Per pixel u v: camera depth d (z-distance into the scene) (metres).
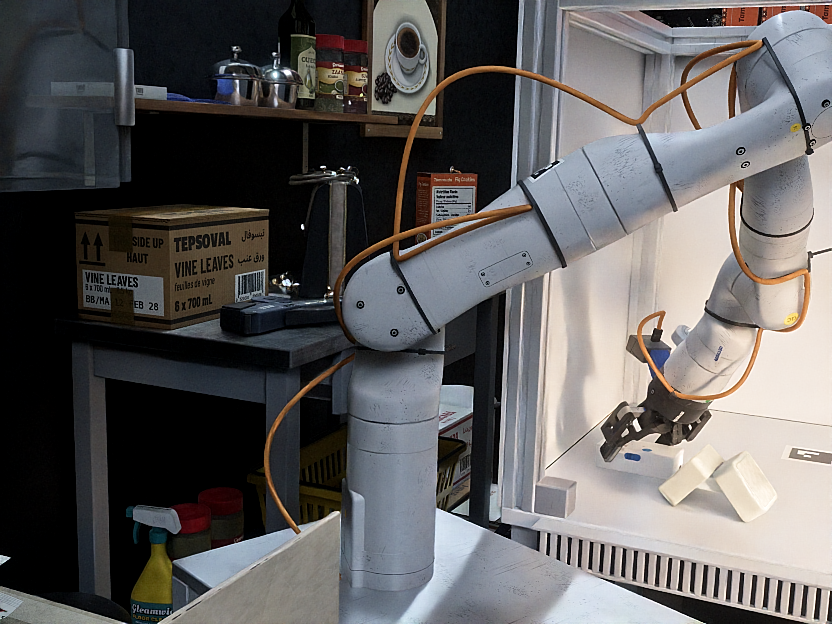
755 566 1.052
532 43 1.095
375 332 0.933
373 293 0.927
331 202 1.992
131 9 1.831
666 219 1.652
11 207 1.628
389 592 0.986
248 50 2.166
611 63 1.425
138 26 1.852
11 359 1.659
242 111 1.866
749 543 1.105
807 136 0.860
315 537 0.371
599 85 1.382
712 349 1.178
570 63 1.259
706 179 0.880
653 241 1.627
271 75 2.035
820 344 1.574
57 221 1.720
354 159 2.635
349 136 2.599
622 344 1.650
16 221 1.640
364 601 0.965
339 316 0.965
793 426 1.577
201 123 2.046
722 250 1.620
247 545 1.089
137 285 1.639
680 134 0.874
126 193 1.867
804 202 0.998
